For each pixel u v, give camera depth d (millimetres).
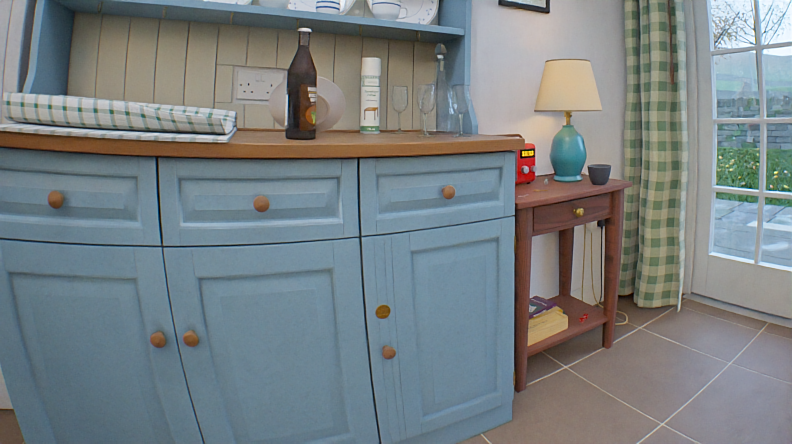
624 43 2085
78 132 492
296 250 739
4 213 395
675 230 1730
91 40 799
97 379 439
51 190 462
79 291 463
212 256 638
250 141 719
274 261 709
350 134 1078
